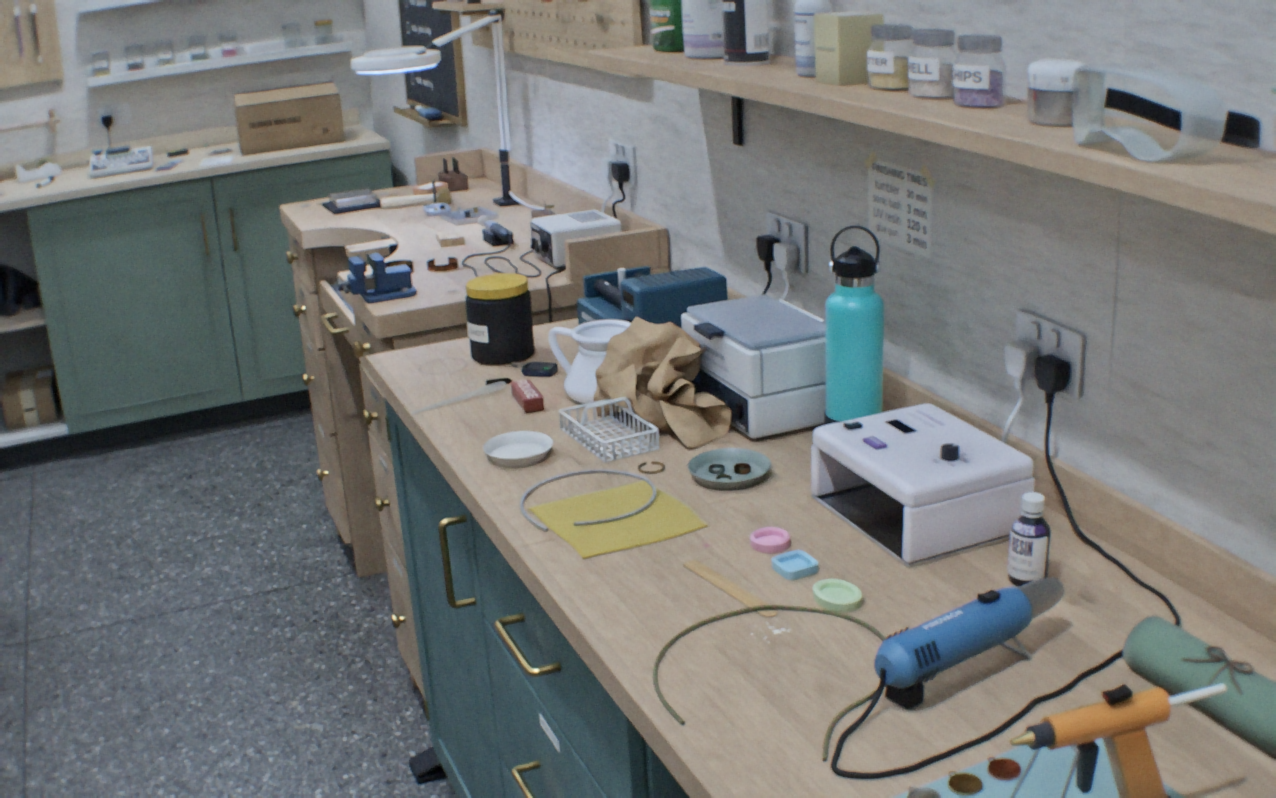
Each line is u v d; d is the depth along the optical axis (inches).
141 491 155.24
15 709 110.04
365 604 126.57
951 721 44.26
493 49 126.84
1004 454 56.32
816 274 76.90
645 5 91.71
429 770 99.05
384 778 99.97
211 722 107.91
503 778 75.31
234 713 109.16
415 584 89.74
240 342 169.79
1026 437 60.98
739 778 42.16
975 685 46.22
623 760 52.51
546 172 118.80
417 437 74.73
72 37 166.25
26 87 165.94
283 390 174.19
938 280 65.38
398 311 89.75
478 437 71.42
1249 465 47.63
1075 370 56.15
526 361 83.00
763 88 62.89
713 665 48.76
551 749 63.22
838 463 61.27
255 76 177.96
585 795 59.06
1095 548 55.12
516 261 100.60
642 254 95.36
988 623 45.92
